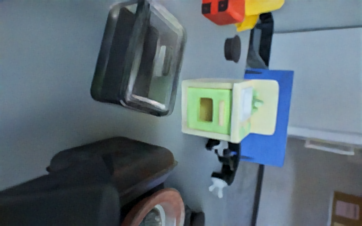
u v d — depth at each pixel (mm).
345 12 1251
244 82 316
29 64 173
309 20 1389
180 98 357
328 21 1366
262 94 346
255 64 1261
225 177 476
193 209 435
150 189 196
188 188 409
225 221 2953
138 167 171
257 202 4217
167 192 188
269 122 347
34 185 69
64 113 200
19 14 164
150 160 184
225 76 502
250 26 523
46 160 191
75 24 200
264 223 4104
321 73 1386
